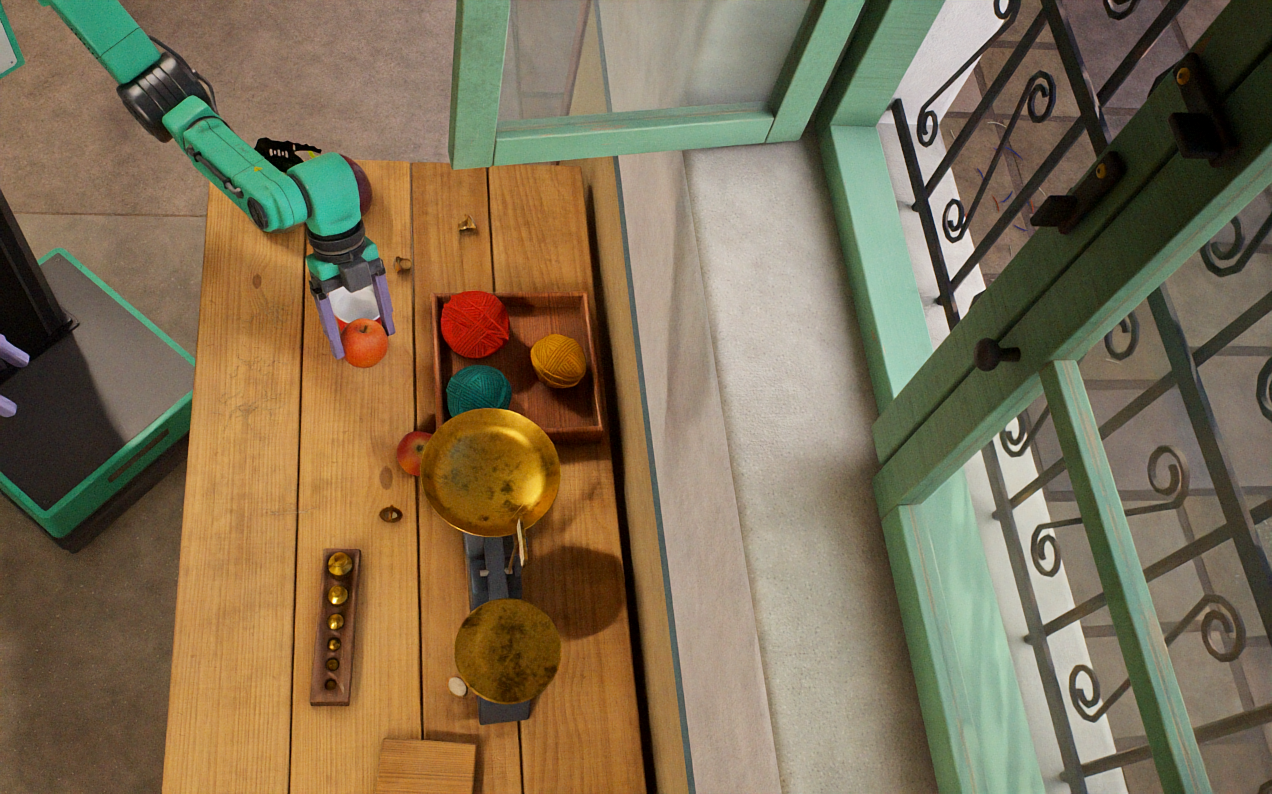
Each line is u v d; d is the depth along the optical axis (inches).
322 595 57.61
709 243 49.96
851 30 49.22
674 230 53.12
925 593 41.45
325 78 112.74
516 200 72.03
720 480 46.03
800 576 43.45
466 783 54.72
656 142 50.39
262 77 111.49
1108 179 29.41
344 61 114.12
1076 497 31.89
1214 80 26.09
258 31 114.03
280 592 58.28
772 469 45.35
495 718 56.74
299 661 56.86
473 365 63.02
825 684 41.65
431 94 114.05
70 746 81.32
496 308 63.84
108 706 82.96
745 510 44.43
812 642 42.31
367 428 63.21
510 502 57.04
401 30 117.23
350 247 54.82
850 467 45.99
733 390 46.73
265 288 66.16
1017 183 122.08
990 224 118.55
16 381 83.05
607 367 69.80
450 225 70.34
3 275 76.12
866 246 49.34
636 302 61.53
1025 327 34.07
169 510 90.31
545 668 53.39
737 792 44.33
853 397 47.55
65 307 86.37
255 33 113.85
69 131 104.93
